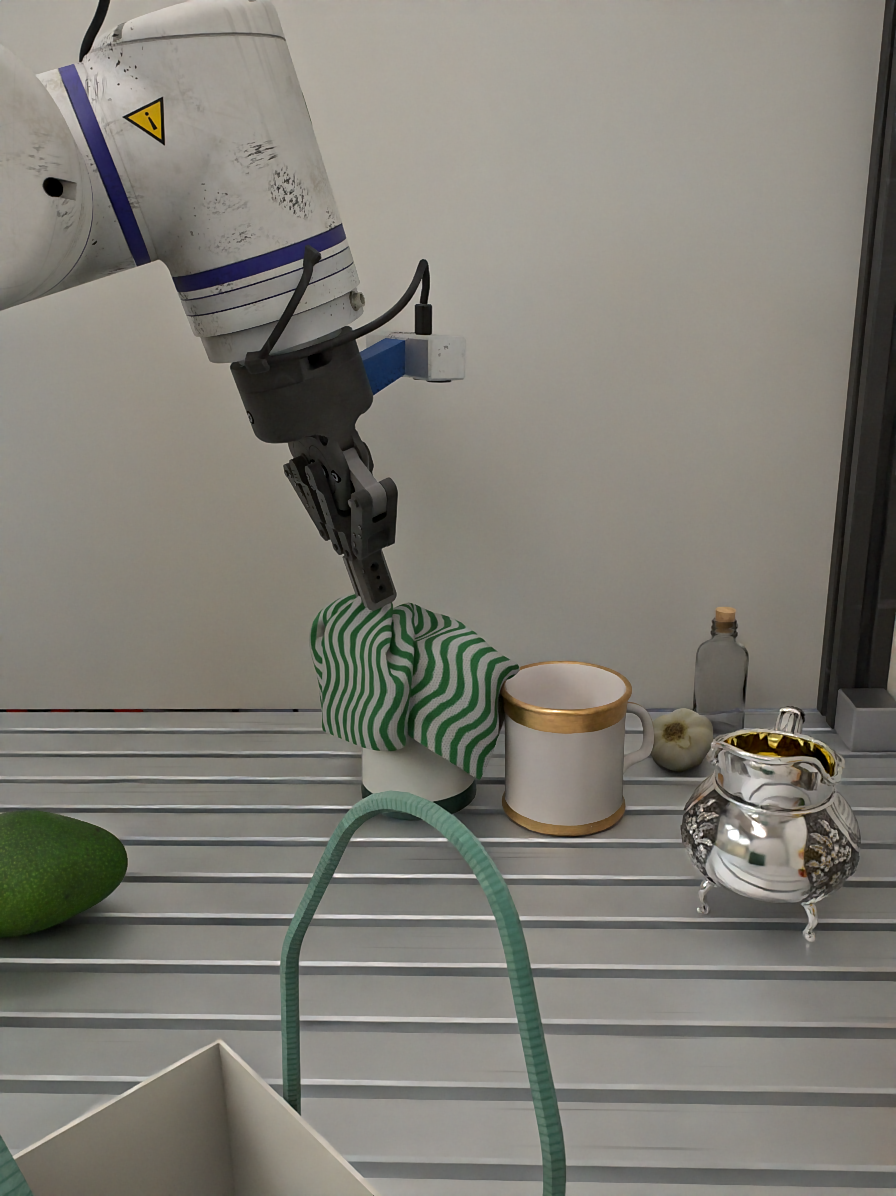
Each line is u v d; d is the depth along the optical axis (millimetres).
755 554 808
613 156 724
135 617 846
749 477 790
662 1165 422
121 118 494
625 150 722
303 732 830
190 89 496
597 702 707
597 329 760
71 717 859
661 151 722
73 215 374
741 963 541
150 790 735
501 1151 429
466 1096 467
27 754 799
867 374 725
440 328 765
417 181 734
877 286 706
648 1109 449
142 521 820
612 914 584
